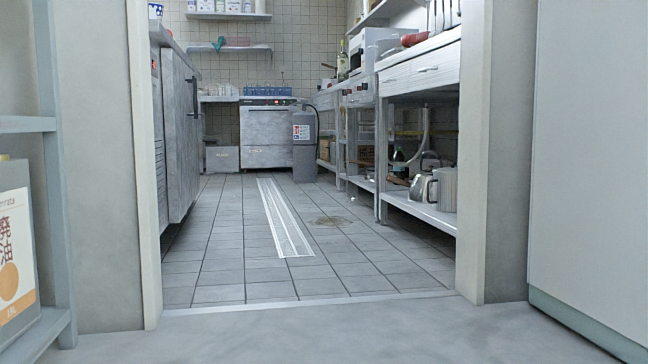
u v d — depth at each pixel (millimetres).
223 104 5553
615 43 1002
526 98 1327
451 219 1729
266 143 5094
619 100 996
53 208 1080
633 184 966
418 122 3491
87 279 1188
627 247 986
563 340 1145
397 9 3745
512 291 1388
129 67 1149
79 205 1166
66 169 1151
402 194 2350
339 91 3629
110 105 1151
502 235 1362
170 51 1844
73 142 1147
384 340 1155
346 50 5716
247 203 3199
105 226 1181
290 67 5631
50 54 1043
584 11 1088
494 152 1329
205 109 5526
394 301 1407
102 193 1171
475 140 1337
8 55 1103
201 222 2587
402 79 2010
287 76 5637
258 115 5047
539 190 1273
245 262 1825
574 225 1142
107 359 1074
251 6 5480
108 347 1133
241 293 1490
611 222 1027
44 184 1147
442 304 1380
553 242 1222
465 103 1390
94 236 1180
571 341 1140
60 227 1087
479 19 1295
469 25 1352
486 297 1377
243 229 2410
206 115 5536
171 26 5363
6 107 1114
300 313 1325
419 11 3391
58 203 1080
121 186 1177
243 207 3041
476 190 1340
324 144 4652
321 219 2634
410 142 3292
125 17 1134
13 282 932
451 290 1488
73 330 1122
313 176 4324
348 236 2231
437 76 1655
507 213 1357
